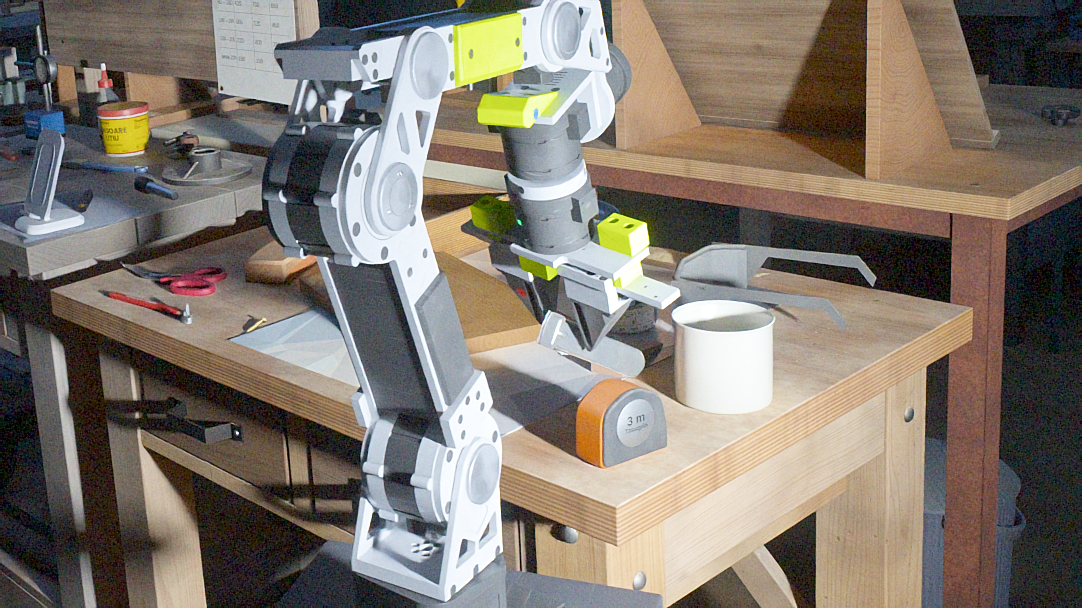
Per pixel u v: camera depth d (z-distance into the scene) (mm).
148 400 1685
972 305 1458
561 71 993
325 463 1400
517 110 926
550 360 1330
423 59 781
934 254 3894
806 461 1280
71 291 1739
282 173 780
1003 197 1384
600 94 990
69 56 2624
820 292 1444
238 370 1425
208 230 2022
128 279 1766
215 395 1551
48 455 1963
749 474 1221
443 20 880
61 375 1891
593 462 1095
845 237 3989
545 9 910
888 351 1268
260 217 2080
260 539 2201
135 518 1777
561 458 1119
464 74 827
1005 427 2781
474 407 862
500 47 859
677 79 1823
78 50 2590
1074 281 3492
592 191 978
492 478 882
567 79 979
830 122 1712
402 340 834
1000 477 2044
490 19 849
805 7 1600
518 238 1038
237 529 2244
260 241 1881
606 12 4890
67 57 2631
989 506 1509
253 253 1825
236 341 1481
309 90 822
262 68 2119
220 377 1457
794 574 2322
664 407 1197
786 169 1587
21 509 2296
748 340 1148
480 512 880
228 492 2382
